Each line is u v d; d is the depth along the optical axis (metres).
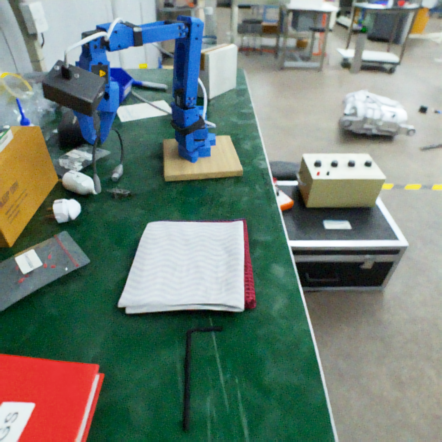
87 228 0.514
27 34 1.077
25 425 0.271
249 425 0.297
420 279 1.431
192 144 0.625
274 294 0.415
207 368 0.341
